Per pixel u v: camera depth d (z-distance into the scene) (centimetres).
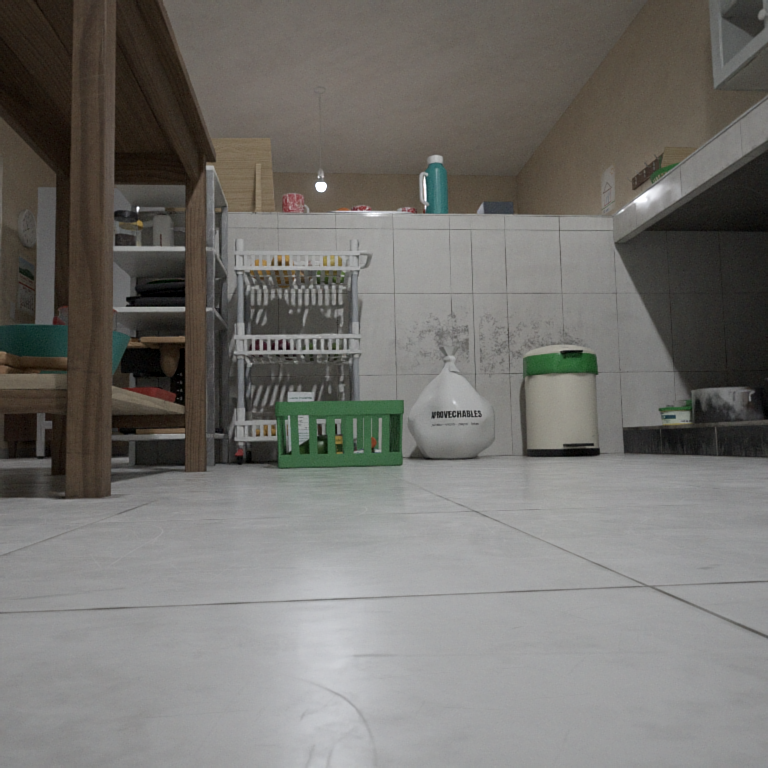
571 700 17.1
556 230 269.5
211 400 215.1
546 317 266.3
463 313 263.5
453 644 22.0
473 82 481.3
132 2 112.7
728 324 272.7
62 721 16.4
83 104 92.8
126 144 170.7
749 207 247.3
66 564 38.6
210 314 217.2
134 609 27.6
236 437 218.1
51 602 29.2
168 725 16.1
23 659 21.4
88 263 91.2
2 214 487.2
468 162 620.1
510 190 651.9
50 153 159.9
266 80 472.9
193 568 36.5
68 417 89.3
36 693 18.4
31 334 111.9
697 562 35.2
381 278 261.8
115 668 20.3
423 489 92.0
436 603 27.6
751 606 26.0
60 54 130.9
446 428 226.5
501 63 457.7
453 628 23.8
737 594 28.0
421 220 264.8
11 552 43.5
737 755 14.0
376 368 258.8
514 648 21.4
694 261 273.6
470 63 456.9
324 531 50.6
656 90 385.8
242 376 220.8
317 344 257.6
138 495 91.9
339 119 532.3
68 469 88.8
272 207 271.5
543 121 542.8
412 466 175.4
